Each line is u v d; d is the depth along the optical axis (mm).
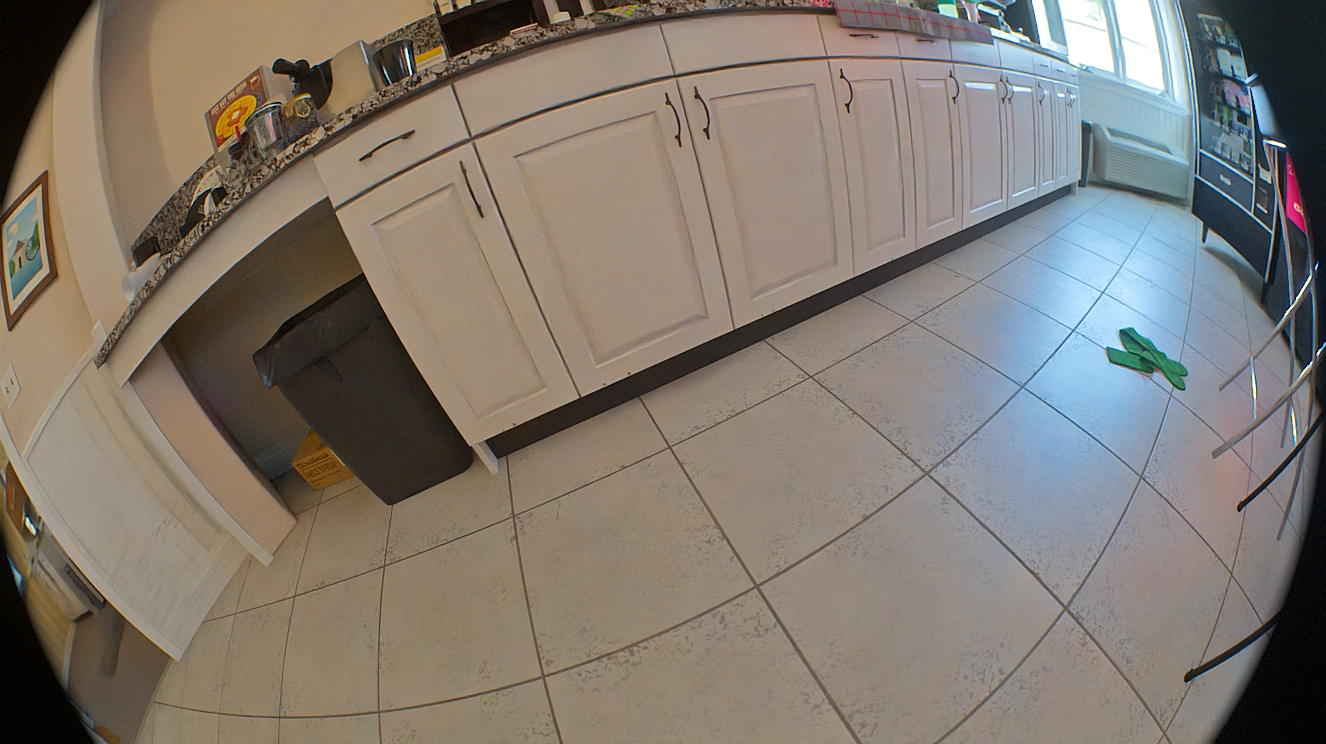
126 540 457
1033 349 820
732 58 716
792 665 499
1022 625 387
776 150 854
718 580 658
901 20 723
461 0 756
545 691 547
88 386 380
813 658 498
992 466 635
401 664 606
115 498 450
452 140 631
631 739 458
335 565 860
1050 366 754
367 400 851
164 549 613
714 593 639
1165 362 538
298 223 994
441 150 635
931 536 585
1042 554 455
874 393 902
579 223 796
